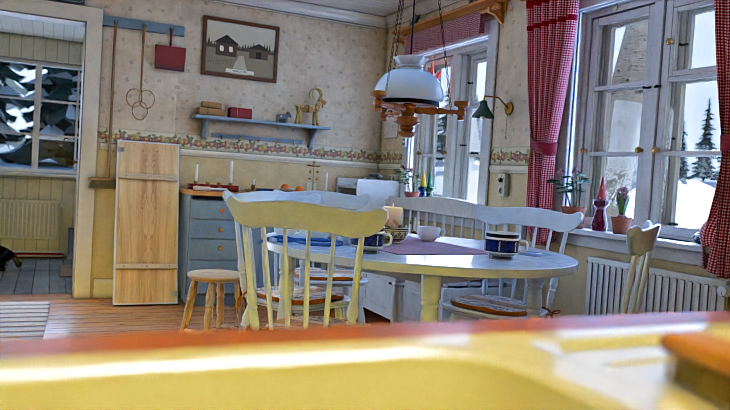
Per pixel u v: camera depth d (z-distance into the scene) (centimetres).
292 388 40.2
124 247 485.2
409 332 52.7
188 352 39.8
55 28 634.7
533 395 40.7
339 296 310.7
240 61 535.8
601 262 343.0
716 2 280.3
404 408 43.4
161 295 489.8
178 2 514.2
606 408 35.6
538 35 385.4
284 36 551.1
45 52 687.9
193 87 522.7
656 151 326.1
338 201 410.6
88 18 486.4
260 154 548.4
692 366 40.5
